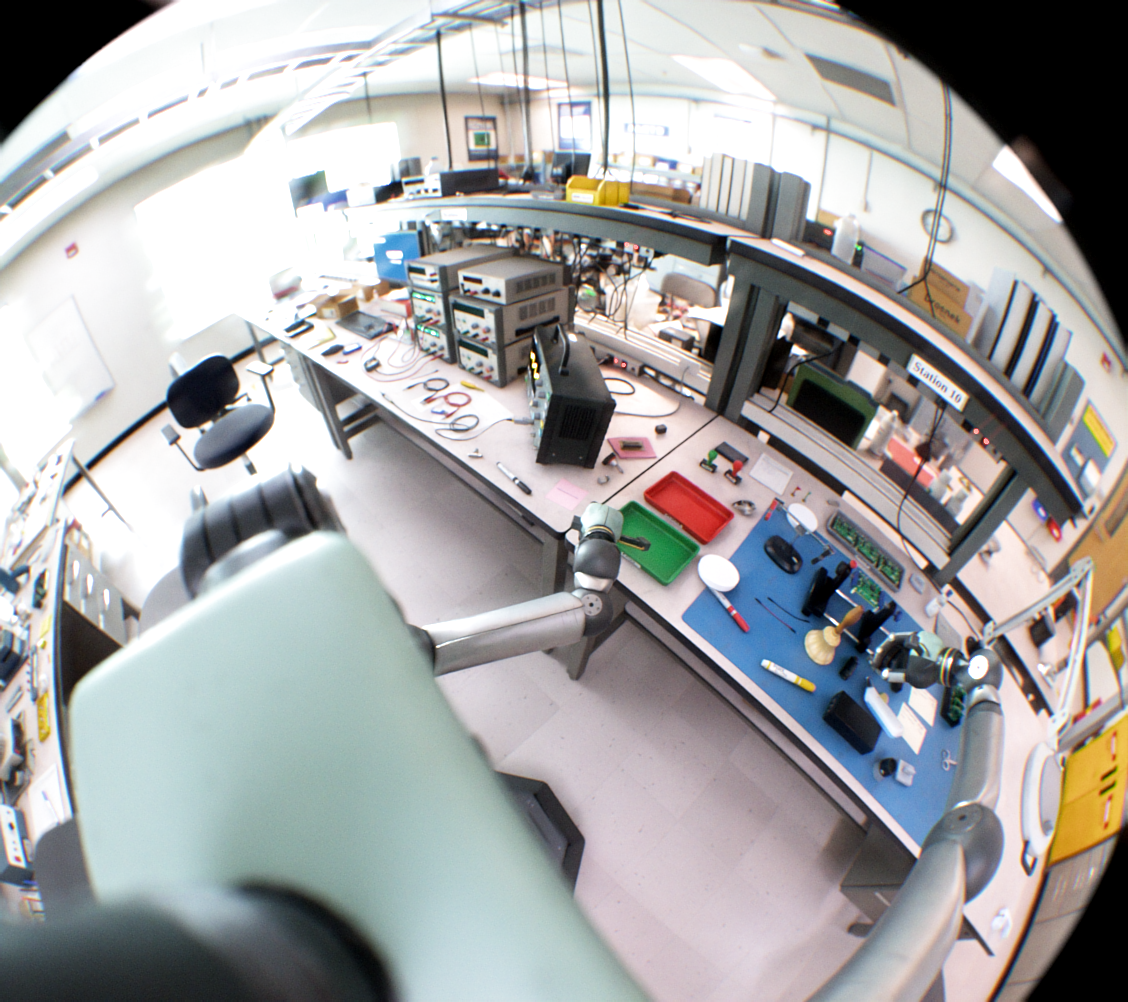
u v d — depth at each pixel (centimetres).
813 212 191.2
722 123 176.1
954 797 19.3
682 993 85.1
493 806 10.4
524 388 123.7
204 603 13.6
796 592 77.9
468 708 151.3
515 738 144.2
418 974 7.0
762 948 89.2
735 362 105.8
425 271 111.5
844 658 68.2
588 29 78.7
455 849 9.0
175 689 11.4
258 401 297.4
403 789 9.9
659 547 86.1
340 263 245.6
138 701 11.1
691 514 91.0
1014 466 30.2
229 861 8.4
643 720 144.5
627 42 90.2
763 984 79.8
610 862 117.2
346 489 221.1
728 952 91.4
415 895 8.3
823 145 125.9
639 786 131.2
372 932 7.7
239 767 10.1
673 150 237.1
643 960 95.3
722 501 93.5
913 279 51.6
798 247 60.2
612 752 139.0
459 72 174.2
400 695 11.6
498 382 122.5
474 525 200.2
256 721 10.9
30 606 88.7
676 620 76.6
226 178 205.8
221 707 11.1
